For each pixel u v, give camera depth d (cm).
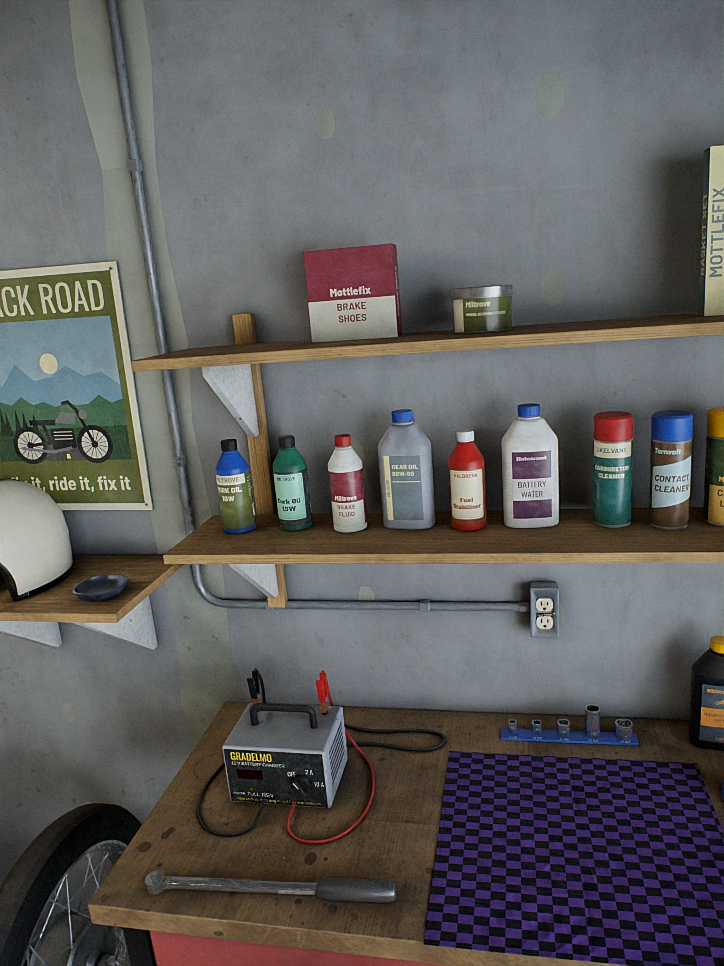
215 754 150.2
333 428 146.7
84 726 181.4
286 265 139.3
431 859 117.7
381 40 125.2
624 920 103.3
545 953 99.2
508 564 147.4
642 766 135.4
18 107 140.9
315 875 116.4
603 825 121.7
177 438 152.1
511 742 146.2
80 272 147.3
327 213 135.1
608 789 130.2
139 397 153.1
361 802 132.4
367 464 147.4
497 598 150.0
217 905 112.0
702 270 115.8
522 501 128.4
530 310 132.9
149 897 114.6
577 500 141.0
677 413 120.1
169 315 146.7
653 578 142.4
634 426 135.0
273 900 112.1
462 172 128.6
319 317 127.9
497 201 128.8
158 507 159.6
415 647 156.9
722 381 129.8
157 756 179.5
